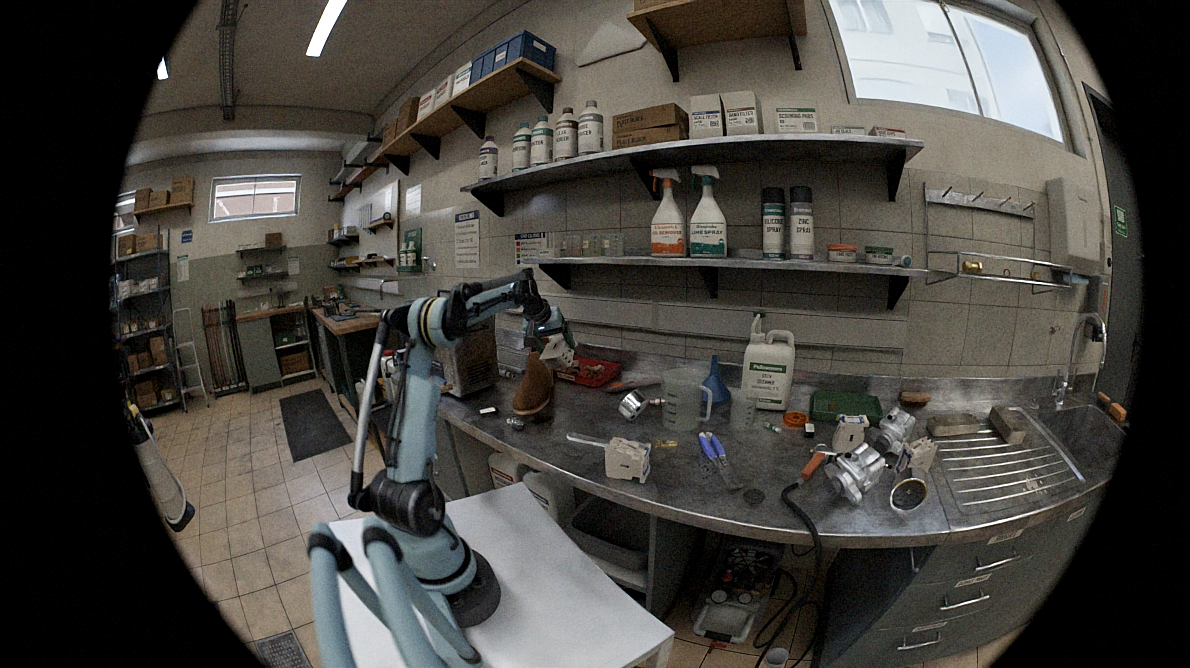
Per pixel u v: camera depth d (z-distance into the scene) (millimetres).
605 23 1095
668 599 798
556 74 1226
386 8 1051
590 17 1132
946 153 628
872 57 763
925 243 716
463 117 1409
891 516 366
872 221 800
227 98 694
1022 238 491
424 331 383
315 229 2959
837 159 798
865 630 335
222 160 1408
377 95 2059
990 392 583
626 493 569
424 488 293
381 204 2254
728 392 984
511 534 486
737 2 691
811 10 747
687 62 1007
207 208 1339
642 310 1170
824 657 418
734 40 910
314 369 2661
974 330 636
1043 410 365
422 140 1646
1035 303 471
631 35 1064
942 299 700
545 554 447
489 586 320
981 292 614
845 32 788
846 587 614
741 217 1003
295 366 2449
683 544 829
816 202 881
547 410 921
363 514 1117
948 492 349
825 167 850
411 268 1899
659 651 278
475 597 292
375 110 2305
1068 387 301
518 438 757
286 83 1190
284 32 699
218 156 1320
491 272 1585
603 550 738
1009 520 175
